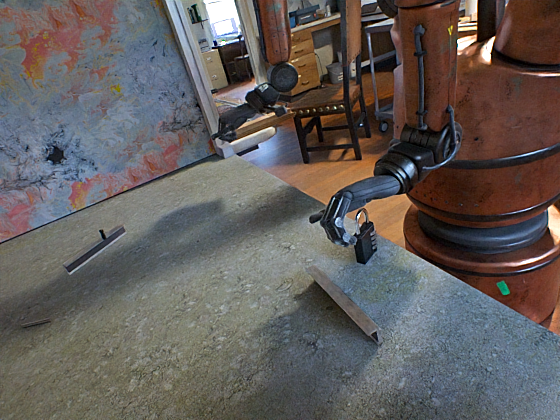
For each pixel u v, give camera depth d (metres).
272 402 0.394
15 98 0.891
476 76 0.639
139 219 0.896
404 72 0.468
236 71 7.361
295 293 0.533
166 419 0.407
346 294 0.506
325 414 0.369
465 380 0.364
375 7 4.194
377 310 0.468
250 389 0.414
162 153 1.111
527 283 0.825
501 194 0.718
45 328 0.606
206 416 0.399
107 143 1.026
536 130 0.649
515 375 0.357
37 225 1.006
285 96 4.706
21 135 0.921
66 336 0.575
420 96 0.460
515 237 0.816
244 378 0.429
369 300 0.486
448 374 0.374
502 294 0.844
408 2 0.401
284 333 0.473
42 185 0.980
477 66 0.641
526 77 0.604
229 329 0.503
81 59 0.932
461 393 0.354
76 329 0.584
